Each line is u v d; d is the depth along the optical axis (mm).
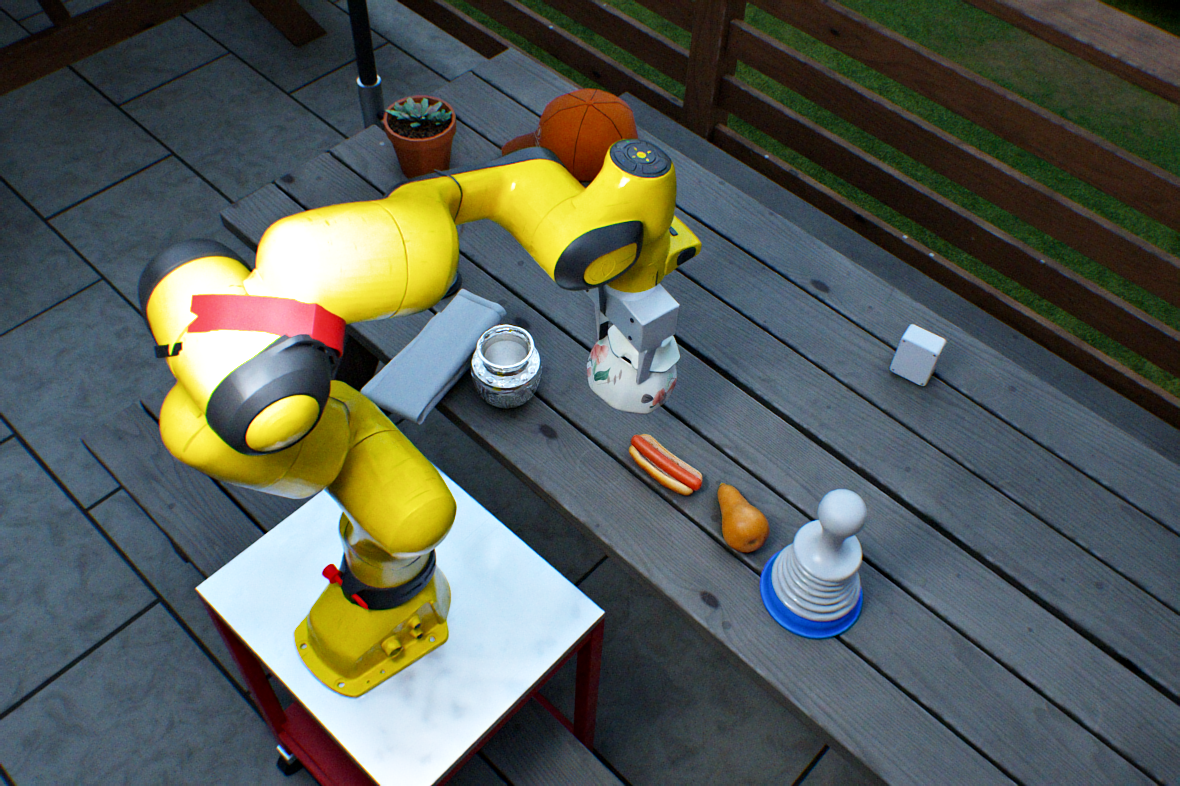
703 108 2746
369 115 2782
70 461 2482
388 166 2036
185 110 3281
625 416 1694
